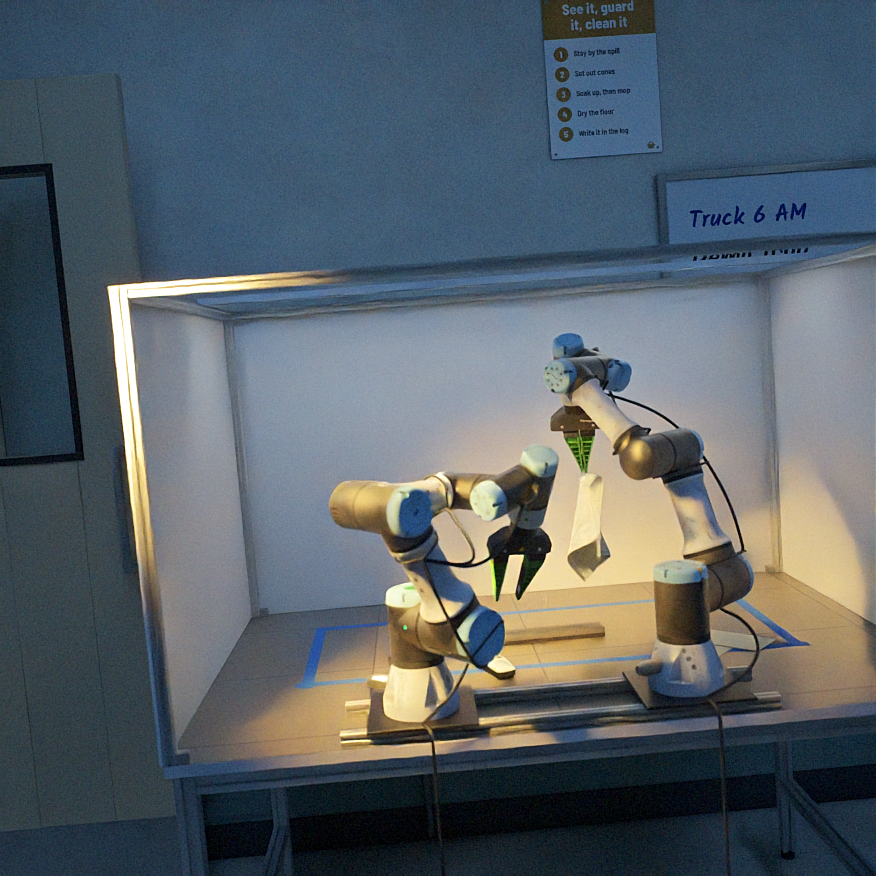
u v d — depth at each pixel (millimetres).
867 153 2616
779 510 2425
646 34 2562
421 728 1536
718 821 2697
